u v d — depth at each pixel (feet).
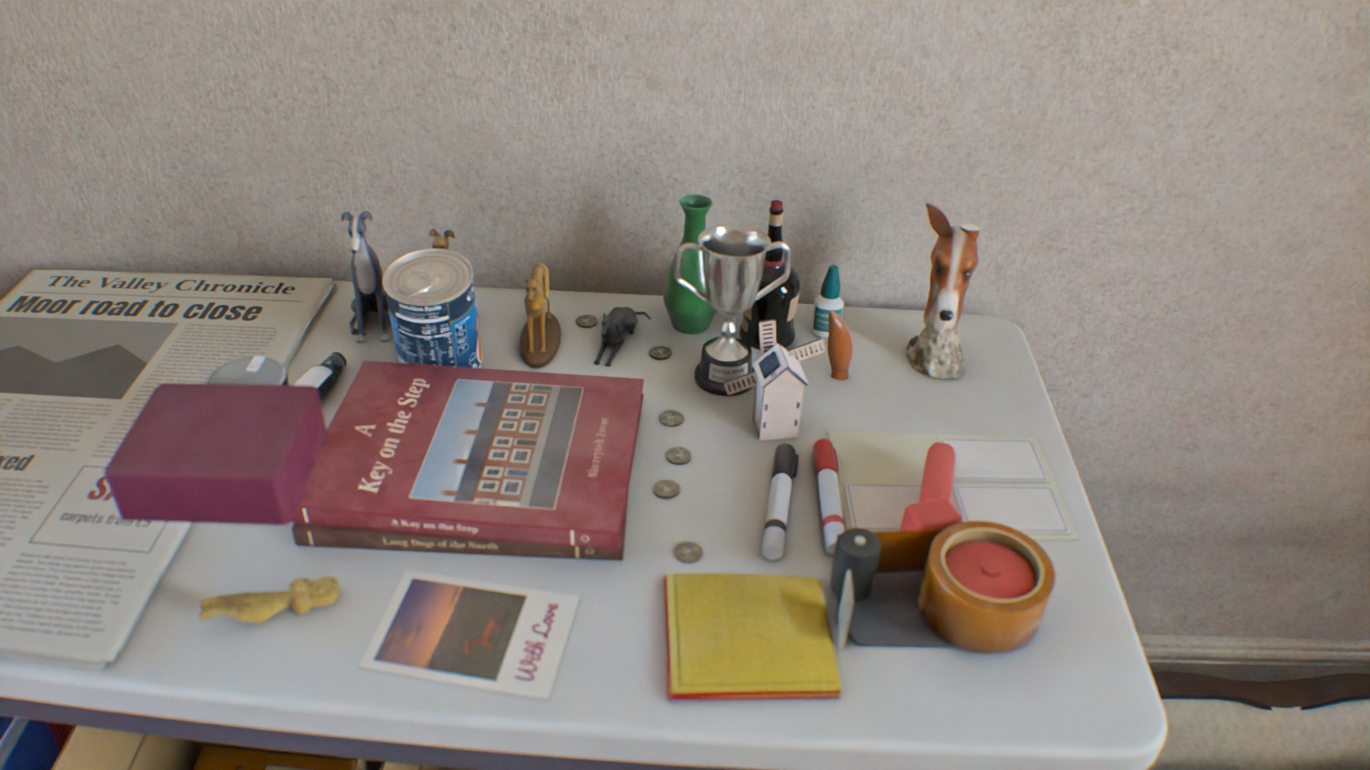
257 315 3.758
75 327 3.665
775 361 3.169
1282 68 3.426
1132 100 3.541
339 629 2.617
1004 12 3.392
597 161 3.802
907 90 3.578
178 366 3.484
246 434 2.363
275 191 3.930
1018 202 3.804
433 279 3.309
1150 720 2.454
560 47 3.552
